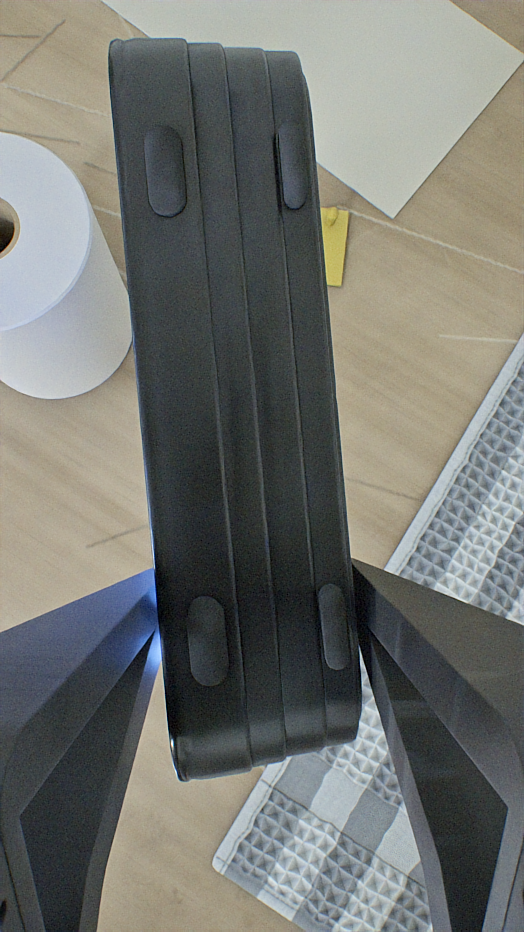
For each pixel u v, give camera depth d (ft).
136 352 0.379
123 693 0.378
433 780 0.335
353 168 1.230
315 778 1.050
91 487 1.120
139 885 1.025
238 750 0.389
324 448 0.391
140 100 0.378
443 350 1.184
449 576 1.109
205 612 0.379
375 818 1.044
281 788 1.045
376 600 0.389
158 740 1.060
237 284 0.385
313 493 0.391
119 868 1.028
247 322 0.386
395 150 1.239
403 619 0.338
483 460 1.144
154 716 1.065
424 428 1.160
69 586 1.092
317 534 0.391
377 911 1.023
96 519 1.111
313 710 0.392
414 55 1.273
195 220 0.381
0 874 0.215
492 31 1.293
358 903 1.023
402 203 1.222
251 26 1.268
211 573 0.383
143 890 1.024
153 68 0.380
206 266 0.383
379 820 1.044
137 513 1.116
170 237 0.380
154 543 0.381
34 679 0.266
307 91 0.400
